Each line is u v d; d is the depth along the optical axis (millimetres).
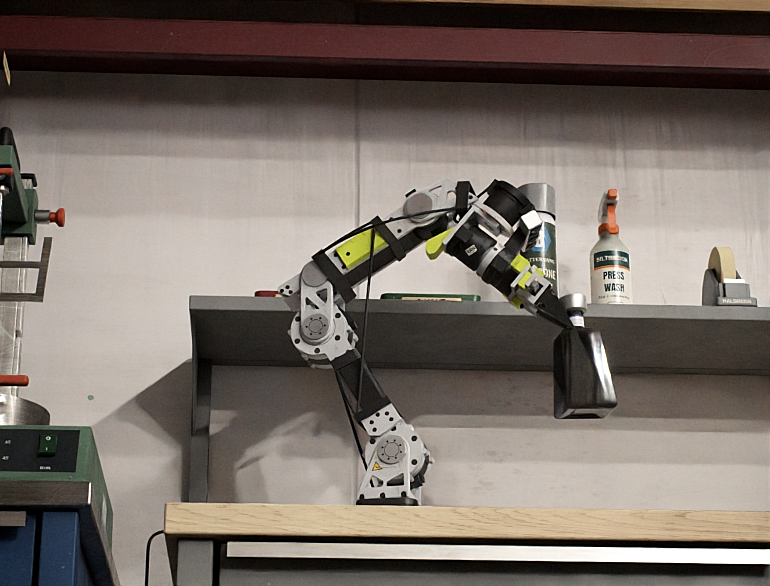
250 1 3618
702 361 3321
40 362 3338
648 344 3245
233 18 3603
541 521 2547
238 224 3452
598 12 3650
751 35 3420
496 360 3316
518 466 3317
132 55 3352
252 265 3425
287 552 2516
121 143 3498
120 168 3480
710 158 3551
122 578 3209
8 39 3337
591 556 2536
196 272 3414
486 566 2552
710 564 2570
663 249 3479
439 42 3380
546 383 3374
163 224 3444
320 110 3543
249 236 3445
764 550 2552
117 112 3520
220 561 2536
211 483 3276
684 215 3506
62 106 3518
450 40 3383
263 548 2516
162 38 3354
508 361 3321
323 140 3522
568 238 3477
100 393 3324
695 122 3576
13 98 3519
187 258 3423
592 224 3490
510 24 3630
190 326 3377
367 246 2951
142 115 3520
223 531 2520
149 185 3470
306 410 3333
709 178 3536
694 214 3508
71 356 3345
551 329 3181
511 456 3322
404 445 2817
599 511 2557
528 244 2976
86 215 3443
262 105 3541
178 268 3415
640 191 3519
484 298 3426
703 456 3341
